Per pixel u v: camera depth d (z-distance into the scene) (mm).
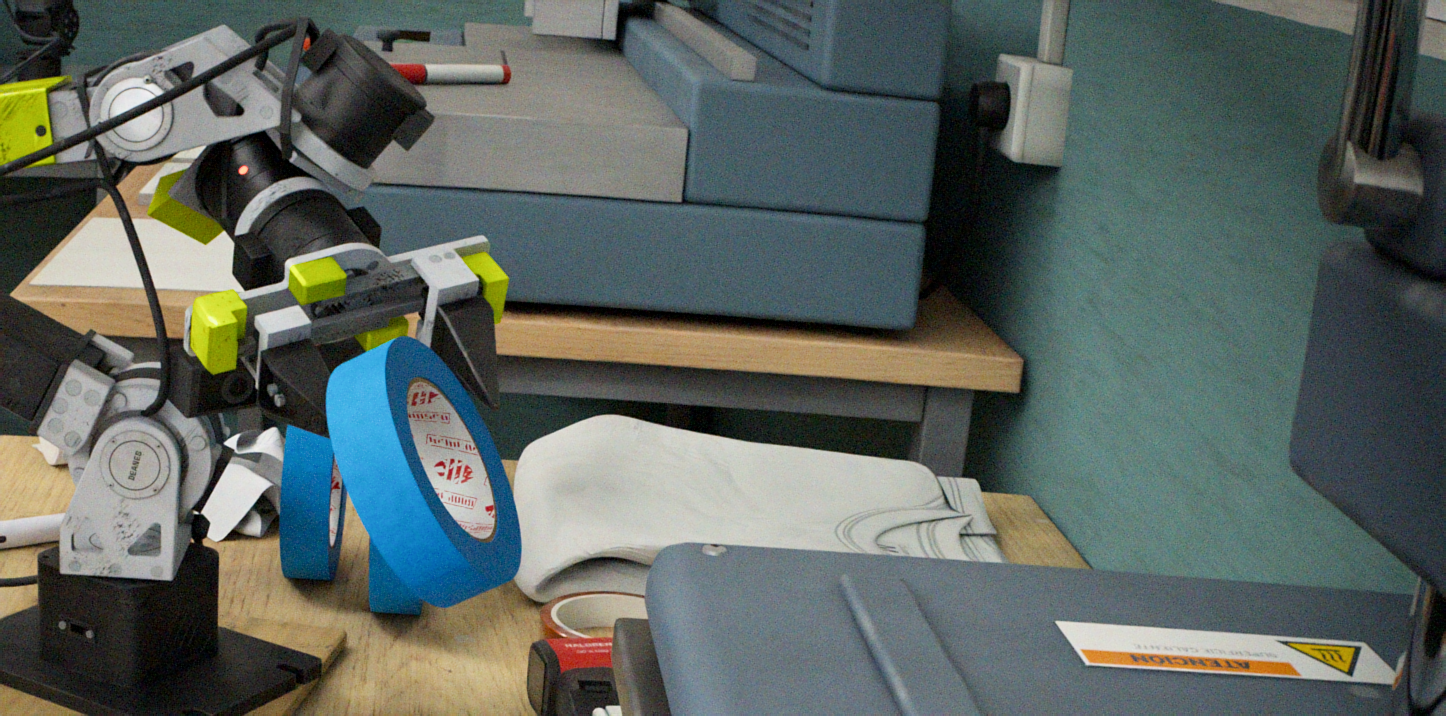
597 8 2101
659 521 1397
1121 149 1403
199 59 954
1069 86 1522
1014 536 1494
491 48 2071
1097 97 1457
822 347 1600
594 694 1071
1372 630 691
